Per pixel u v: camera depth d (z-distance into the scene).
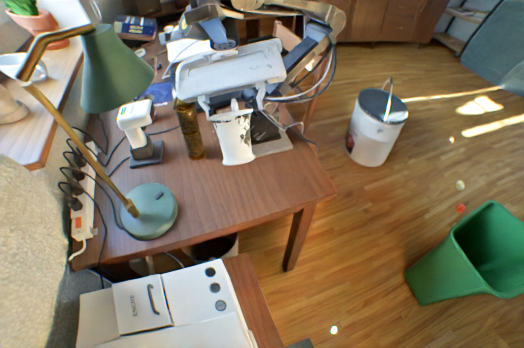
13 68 0.599
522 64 2.265
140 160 0.677
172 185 0.645
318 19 0.558
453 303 1.089
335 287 1.191
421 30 2.574
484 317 1.048
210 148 0.720
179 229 0.574
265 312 0.576
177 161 0.692
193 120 0.591
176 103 0.515
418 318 1.058
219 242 1.325
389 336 1.018
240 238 1.346
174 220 0.587
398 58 2.666
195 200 0.621
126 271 0.699
